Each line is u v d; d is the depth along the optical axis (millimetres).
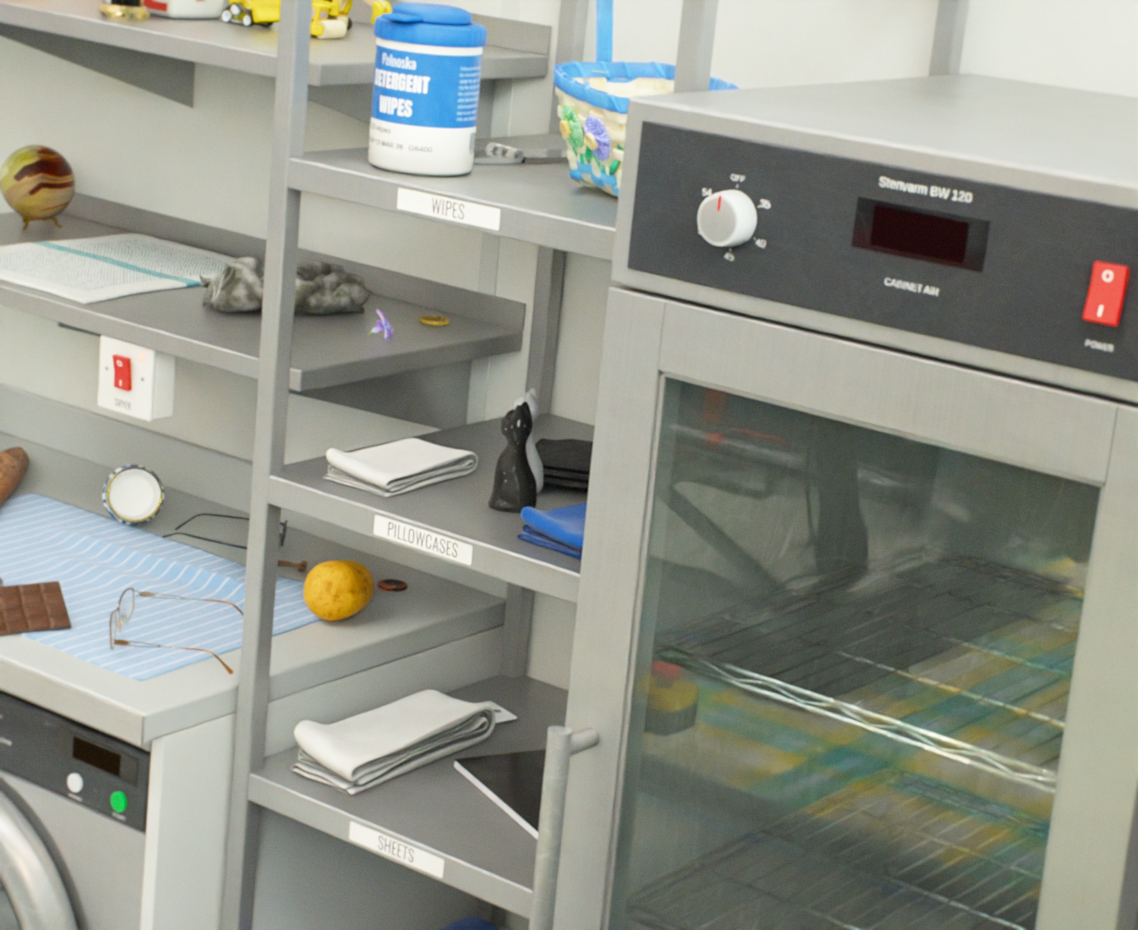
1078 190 1887
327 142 3185
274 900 2867
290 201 2562
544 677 3101
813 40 2727
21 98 3524
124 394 2905
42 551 3114
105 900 2761
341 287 3001
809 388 2057
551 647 3086
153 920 2707
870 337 2016
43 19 2883
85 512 3290
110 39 2821
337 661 2857
